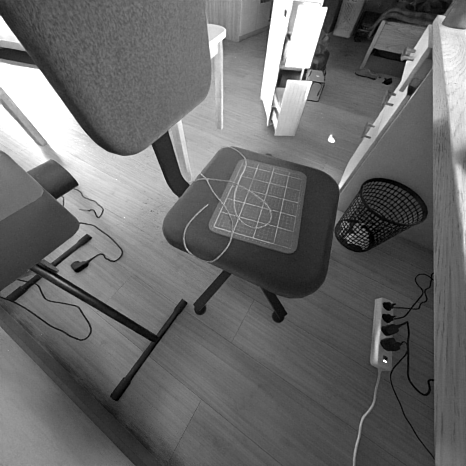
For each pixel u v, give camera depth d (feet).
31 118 4.905
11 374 1.710
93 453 1.536
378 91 7.187
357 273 3.037
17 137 4.445
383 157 2.723
